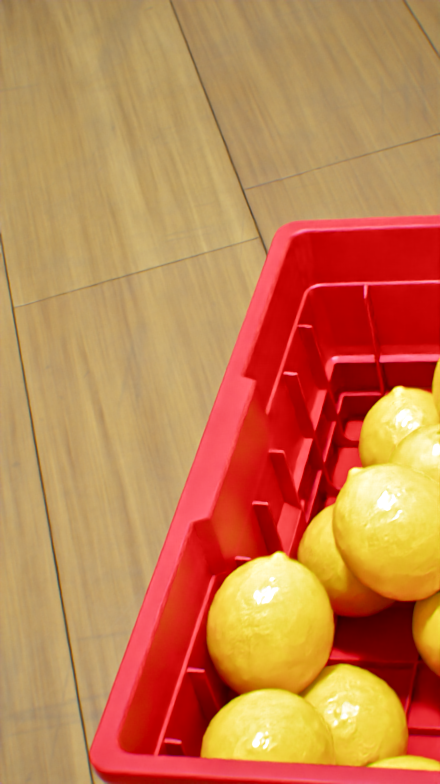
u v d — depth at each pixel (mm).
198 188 1427
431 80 1479
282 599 849
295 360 1030
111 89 1580
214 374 1241
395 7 1586
